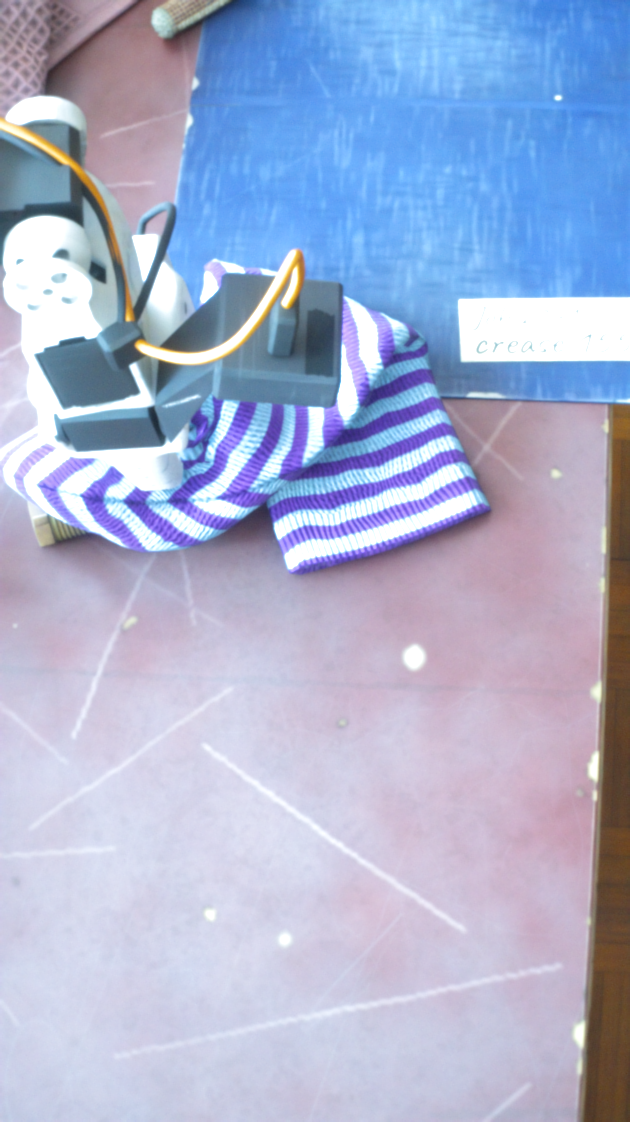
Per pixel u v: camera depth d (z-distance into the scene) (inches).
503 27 27.88
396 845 21.45
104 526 22.68
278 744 22.22
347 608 23.06
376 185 26.40
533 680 22.36
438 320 25.09
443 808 21.63
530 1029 20.20
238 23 28.37
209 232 26.20
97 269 18.11
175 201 26.54
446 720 22.20
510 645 22.62
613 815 52.00
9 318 25.80
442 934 20.86
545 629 22.69
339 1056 20.23
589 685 22.27
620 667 54.30
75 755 22.35
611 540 56.46
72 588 23.52
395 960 20.75
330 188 26.44
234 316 17.91
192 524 22.92
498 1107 19.78
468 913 20.96
